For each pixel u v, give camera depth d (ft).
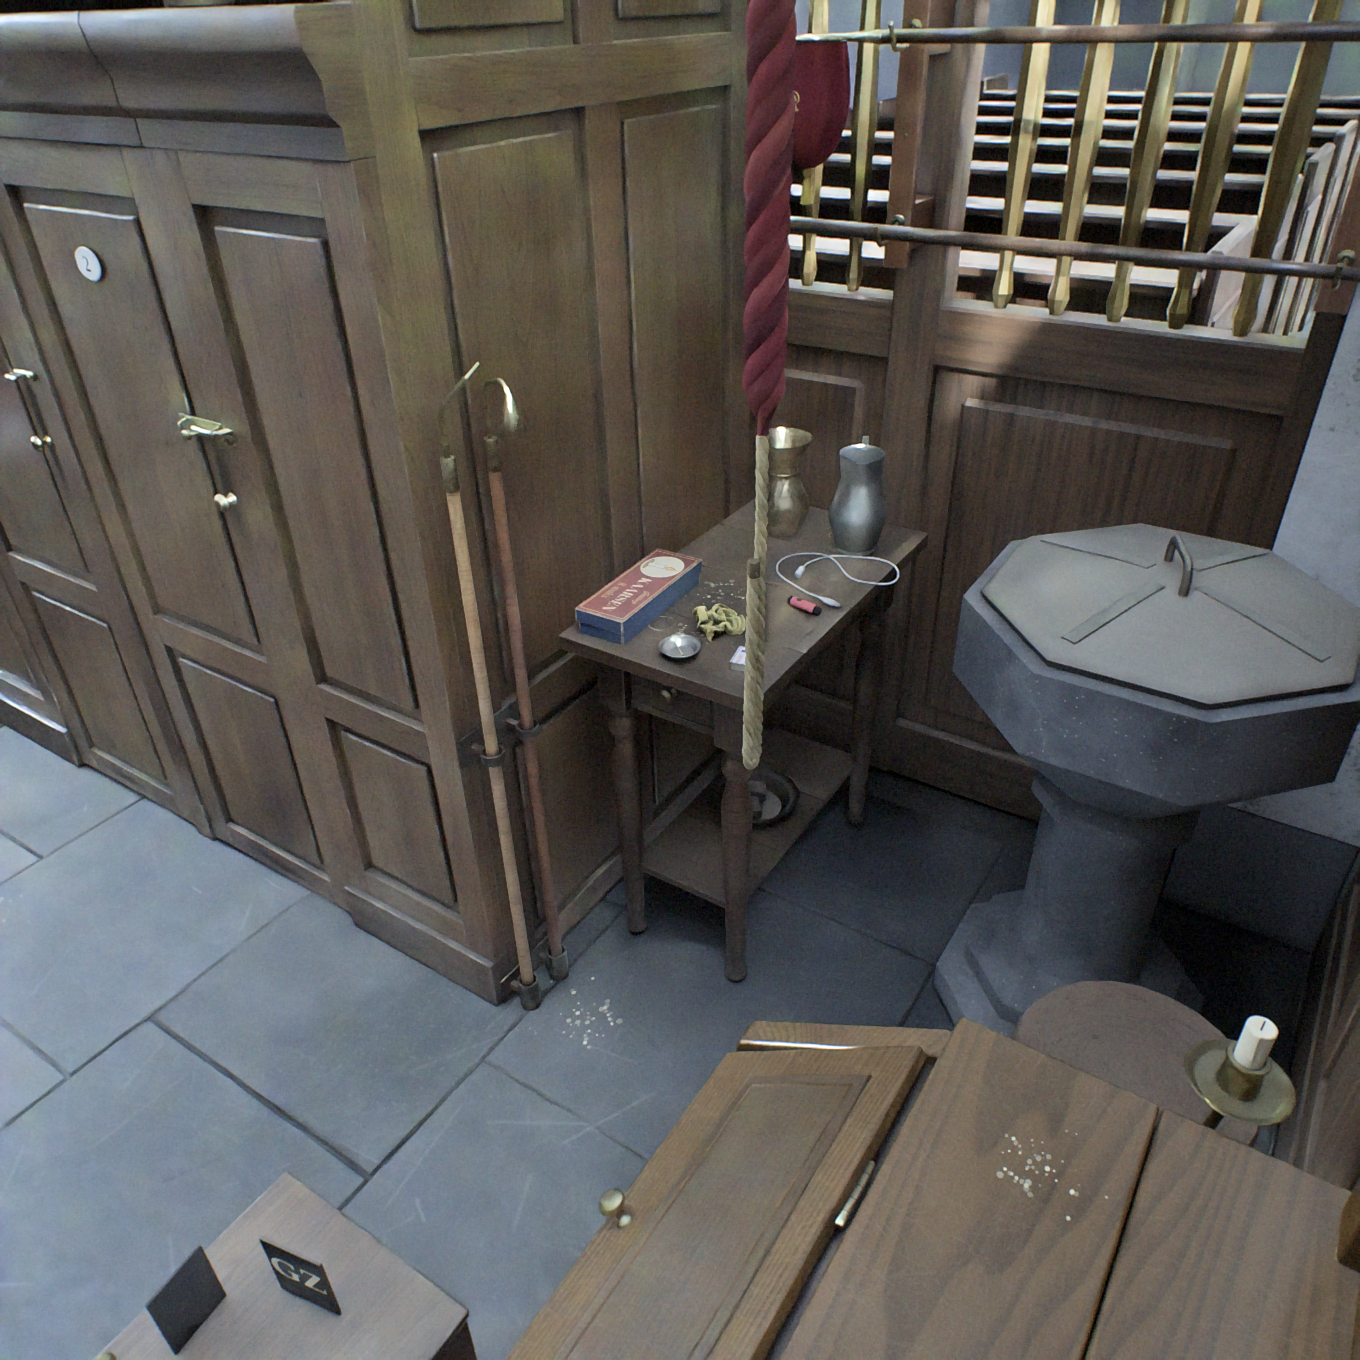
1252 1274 2.430
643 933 7.457
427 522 5.104
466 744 5.837
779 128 3.408
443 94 4.453
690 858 7.136
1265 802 6.788
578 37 5.038
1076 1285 2.420
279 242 4.660
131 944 7.502
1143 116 5.746
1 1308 5.416
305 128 4.205
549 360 5.539
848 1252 2.497
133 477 6.403
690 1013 6.861
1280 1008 6.770
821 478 7.947
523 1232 5.673
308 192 4.386
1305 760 4.655
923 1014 6.806
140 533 6.695
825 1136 2.837
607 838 7.567
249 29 3.948
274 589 6.053
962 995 6.603
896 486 7.547
